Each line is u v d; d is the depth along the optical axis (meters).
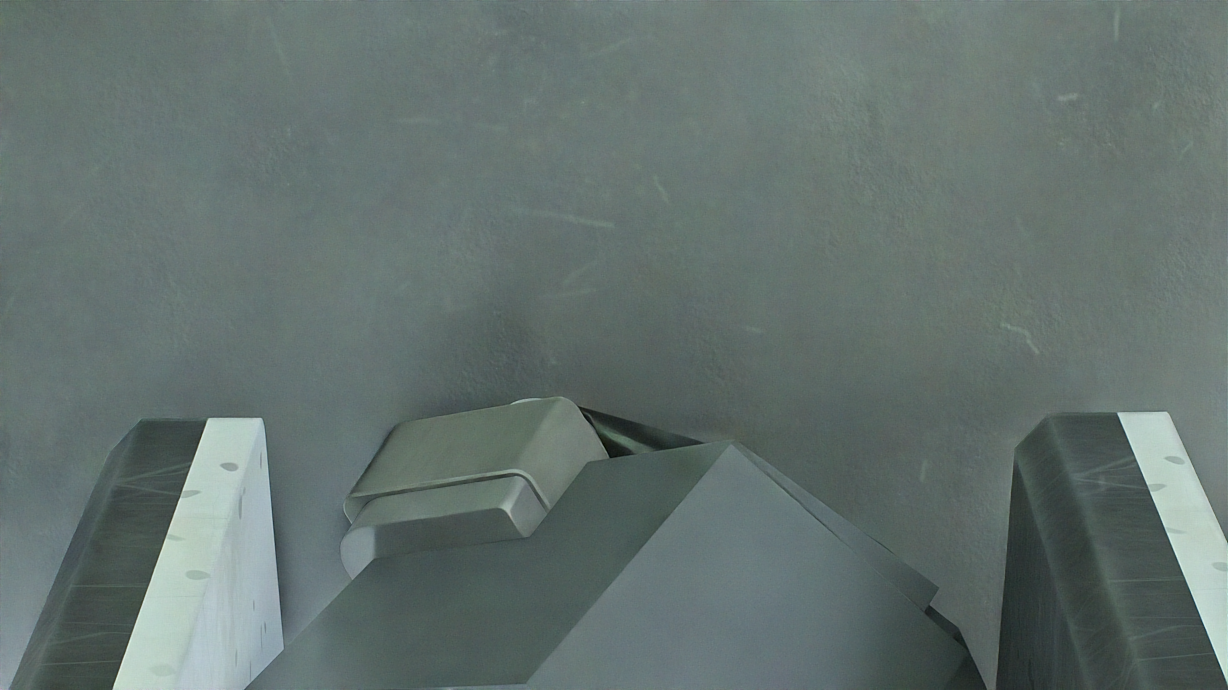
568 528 0.150
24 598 0.165
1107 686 0.127
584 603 0.141
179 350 0.165
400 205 0.166
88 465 0.165
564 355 0.170
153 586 0.135
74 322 0.163
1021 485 0.152
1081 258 0.176
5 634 0.165
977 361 0.176
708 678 0.141
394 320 0.167
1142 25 0.174
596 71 0.168
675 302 0.171
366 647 0.144
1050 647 0.141
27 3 0.160
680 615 0.143
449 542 0.153
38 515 0.165
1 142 0.161
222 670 0.140
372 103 0.165
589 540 0.148
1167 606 0.132
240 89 0.163
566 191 0.168
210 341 0.165
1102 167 0.175
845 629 0.149
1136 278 0.177
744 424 0.173
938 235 0.174
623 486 0.153
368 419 0.168
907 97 0.172
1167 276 0.178
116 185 0.163
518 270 0.169
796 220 0.172
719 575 0.146
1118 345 0.178
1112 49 0.174
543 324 0.169
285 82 0.164
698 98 0.169
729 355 0.172
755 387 0.173
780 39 0.170
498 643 0.140
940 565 0.177
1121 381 0.178
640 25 0.168
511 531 0.151
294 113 0.164
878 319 0.174
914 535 0.177
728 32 0.169
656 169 0.169
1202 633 0.129
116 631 0.131
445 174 0.167
